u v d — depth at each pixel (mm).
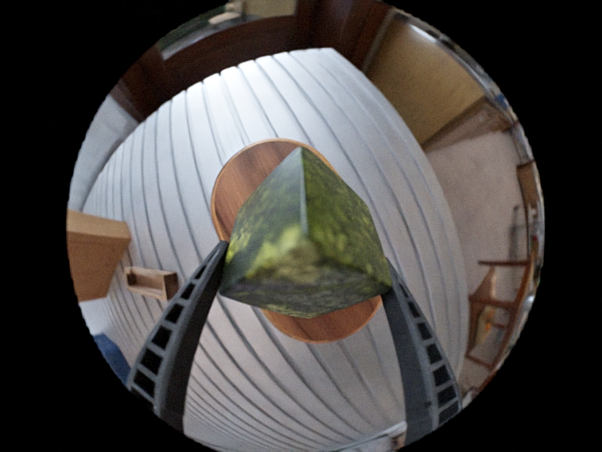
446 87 375
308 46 687
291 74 267
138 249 217
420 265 263
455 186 1090
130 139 225
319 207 57
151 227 223
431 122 602
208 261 74
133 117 350
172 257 224
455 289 261
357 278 61
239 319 226
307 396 221
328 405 232
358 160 259
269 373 228
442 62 271
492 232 1128
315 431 217
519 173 1326
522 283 342
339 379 229
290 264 52
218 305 225
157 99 497
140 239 218
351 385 229
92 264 114
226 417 194
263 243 59
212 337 219
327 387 226
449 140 787
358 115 268
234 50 534
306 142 267
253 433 191
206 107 255
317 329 126
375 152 264
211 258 77
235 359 219
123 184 219
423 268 257
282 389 221
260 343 226
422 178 278
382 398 230
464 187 1105
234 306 227
